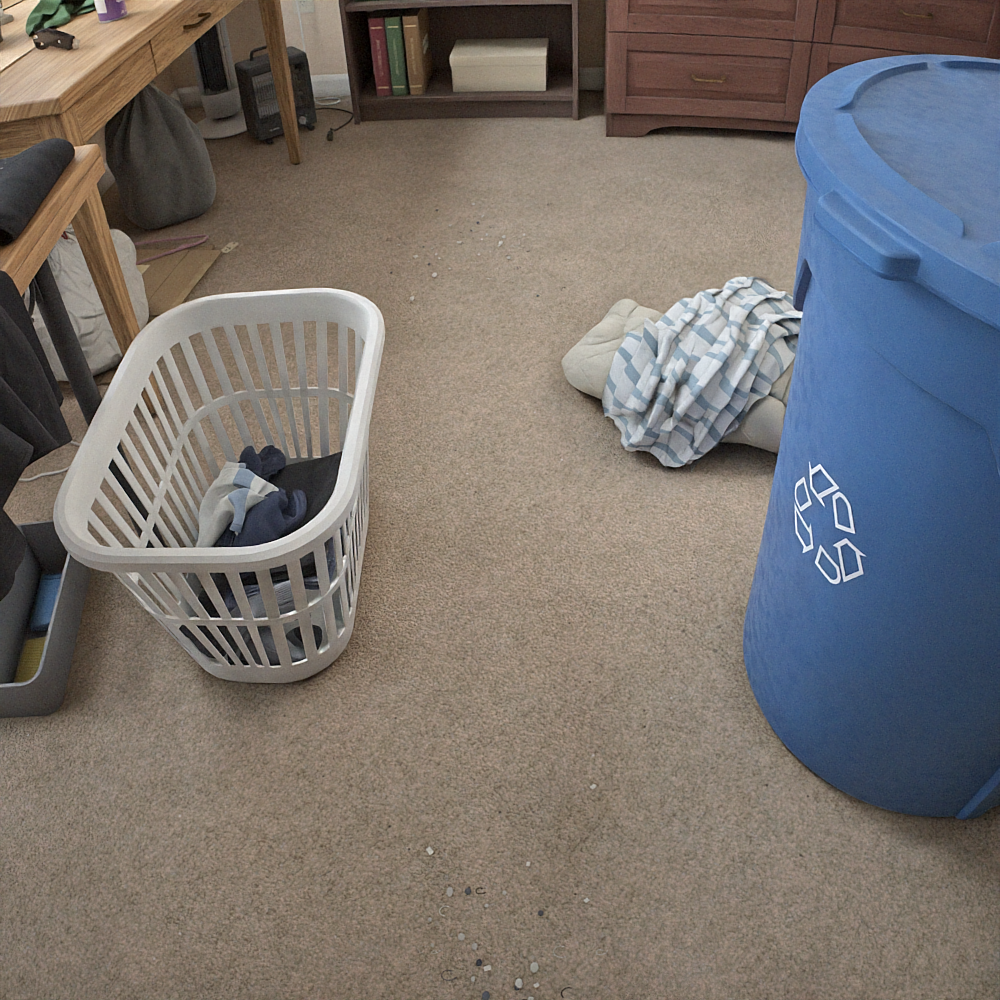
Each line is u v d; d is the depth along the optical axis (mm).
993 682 898
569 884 1146
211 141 2960
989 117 838
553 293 2132
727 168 2606
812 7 2377
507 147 2751
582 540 1580
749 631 1325
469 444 1767
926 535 832
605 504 1638
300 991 1048
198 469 1554
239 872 1168
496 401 1856
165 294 2208
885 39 2413
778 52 2496
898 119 822
